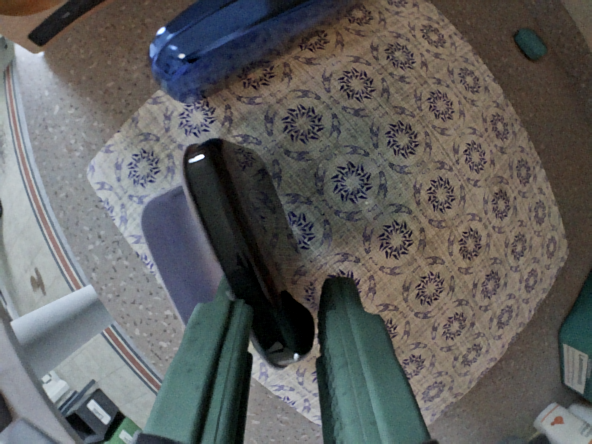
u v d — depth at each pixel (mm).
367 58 162
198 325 62
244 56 114
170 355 163
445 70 168
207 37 89
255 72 156
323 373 77
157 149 153
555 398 223
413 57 165
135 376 1038
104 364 1019
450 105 169
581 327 169
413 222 170
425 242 172
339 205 165
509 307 185
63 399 881
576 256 200
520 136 178
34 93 138
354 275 169
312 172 163
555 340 205
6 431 112
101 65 146
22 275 941
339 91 162
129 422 1011
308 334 88
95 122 149
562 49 170
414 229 171
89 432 848
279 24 100
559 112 187
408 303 173
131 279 158
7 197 905
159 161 154
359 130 164
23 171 913
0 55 781
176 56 89
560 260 192
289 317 80
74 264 980
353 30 160
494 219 178
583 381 155
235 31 92
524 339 195
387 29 162
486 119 173
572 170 192
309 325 93
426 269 173
